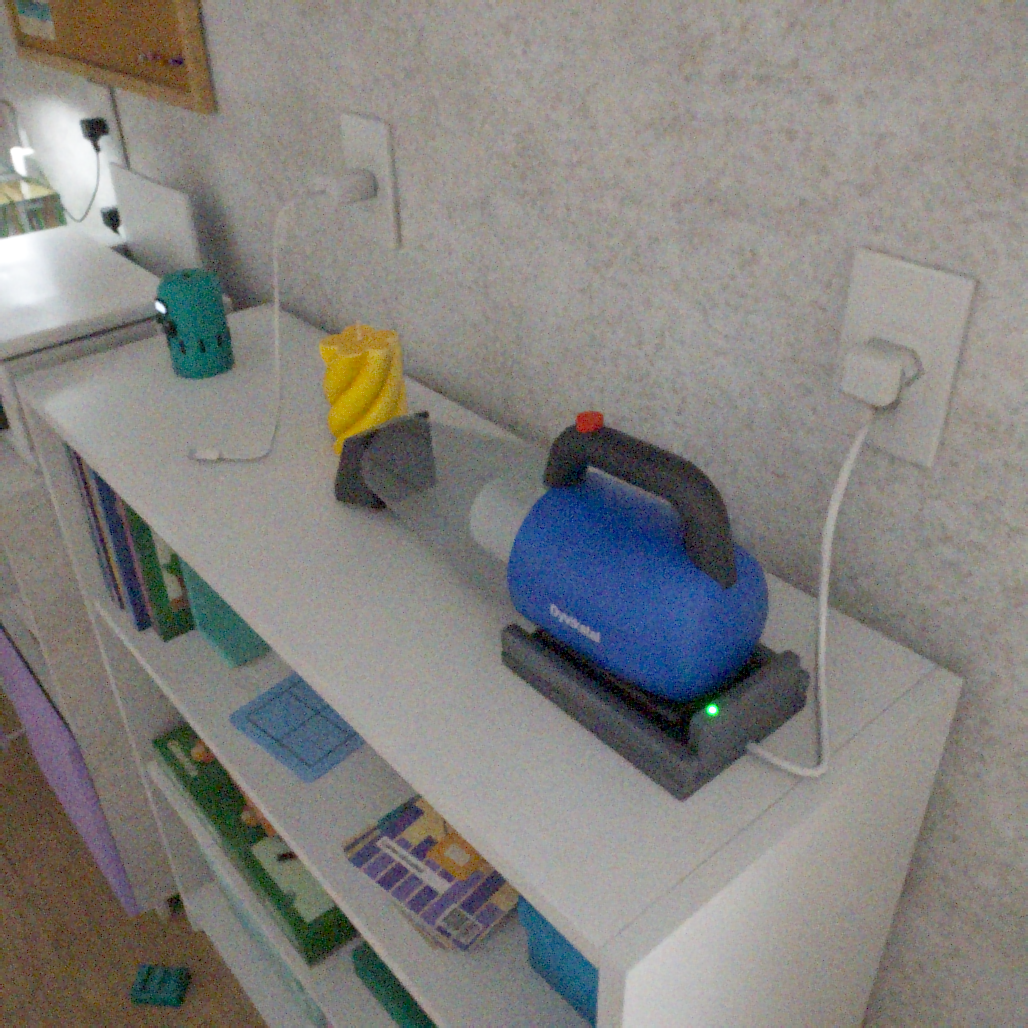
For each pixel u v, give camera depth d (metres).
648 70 0.663
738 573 0.539
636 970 0.471
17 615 1.525
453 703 0.619
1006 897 0.689
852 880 0.643
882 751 0.577
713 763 0.552
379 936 0.795
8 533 1.127
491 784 0.564
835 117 0.573
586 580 0.559
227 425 0.935
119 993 1.444
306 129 1.025
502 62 0.767
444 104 0.840
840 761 0.571
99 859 1.515
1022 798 0.648
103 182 1.547
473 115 0.817
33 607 1.183
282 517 0.800
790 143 0.602
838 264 0.608
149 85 1.229
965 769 0.676
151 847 1.455
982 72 0.502
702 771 0.548
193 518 0.803
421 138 0.882
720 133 0.638
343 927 1.077
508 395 0.925
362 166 0.954
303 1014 1.320
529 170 0.789
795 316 0.646
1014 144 0.503
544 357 0.863
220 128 1.173
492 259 0.868
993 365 0.556
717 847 0.524
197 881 1.483
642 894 0.501
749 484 0.733
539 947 0.742
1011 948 0.702
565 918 0.493
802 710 0.606
